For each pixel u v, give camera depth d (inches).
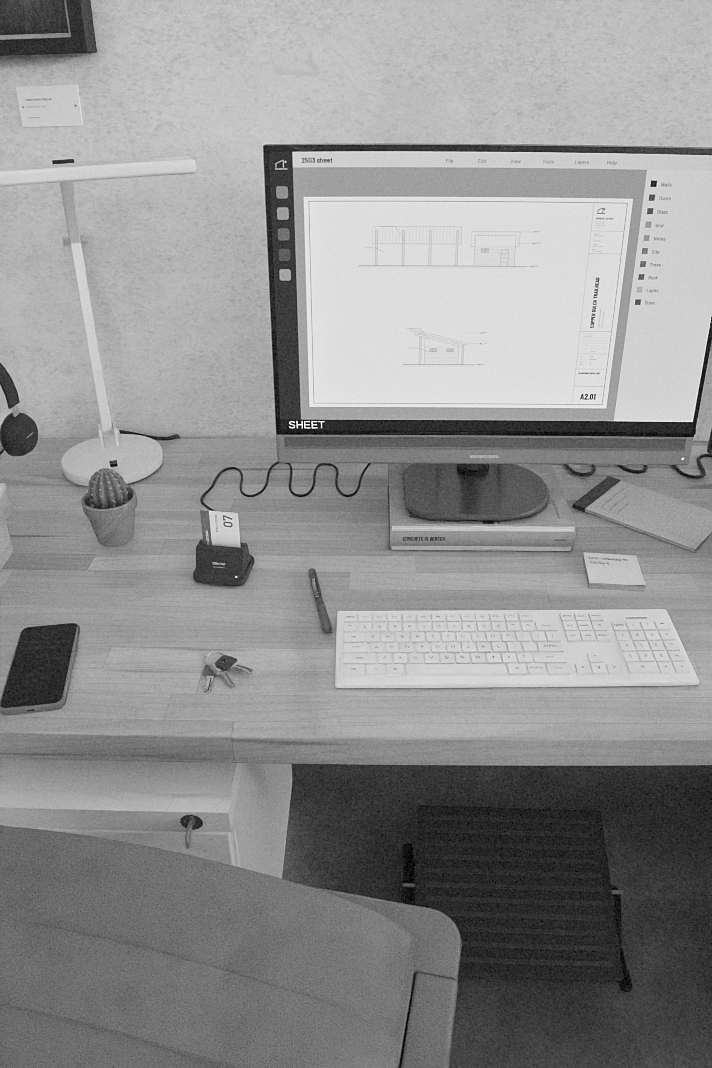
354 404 44.70
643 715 35.83
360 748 35.17
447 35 47.87
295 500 52.42
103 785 38.14
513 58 48.44
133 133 50.97
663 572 45.32
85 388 60.10
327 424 45.22
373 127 50.62
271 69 48.98
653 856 63.62
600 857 58.45
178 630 41.10
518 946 54.59
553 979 55.21
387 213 40.25
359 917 25.83
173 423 61.48
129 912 24.86
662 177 39.24
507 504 47.39
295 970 23.90
